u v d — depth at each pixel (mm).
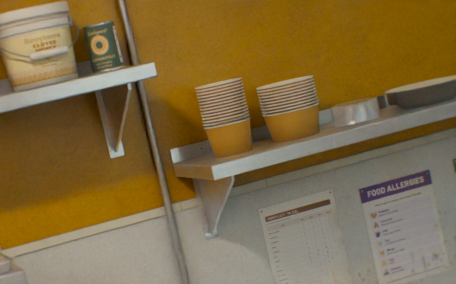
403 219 3289
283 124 2947
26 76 2751
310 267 3201
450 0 3326
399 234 3286
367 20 3245
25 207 2950
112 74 2708
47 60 2747
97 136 3006
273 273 3166
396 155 3281
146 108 3023
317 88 3201
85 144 2996
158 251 3063
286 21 3168
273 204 3165
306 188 3195
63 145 2978
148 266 3055
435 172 3320
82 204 2996
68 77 2779
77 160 2990
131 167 3036
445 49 3324
